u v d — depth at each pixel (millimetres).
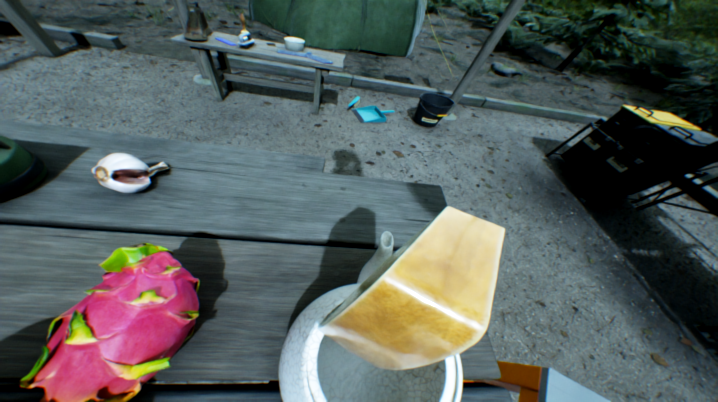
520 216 1404
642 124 1425
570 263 1212
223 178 323
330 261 263
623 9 3135
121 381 139
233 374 183
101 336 134
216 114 1635
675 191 1932
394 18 2944
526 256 1197
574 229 1401
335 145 1606
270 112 1769
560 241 1311
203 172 325
